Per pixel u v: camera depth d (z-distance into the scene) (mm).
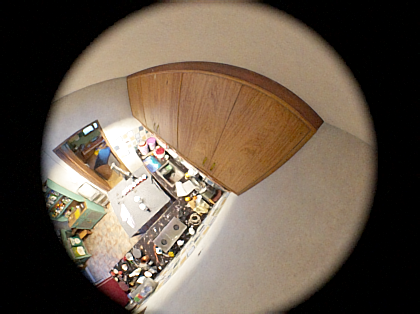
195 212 1469
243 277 103
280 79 145
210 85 337
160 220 1182
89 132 1446
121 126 1109
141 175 1585
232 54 127
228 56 148
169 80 410
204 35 59
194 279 197
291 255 70
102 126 726
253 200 458
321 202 86
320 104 86
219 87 325
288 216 168
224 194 1374
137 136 1617
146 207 1186
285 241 115
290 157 318
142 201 1273
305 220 105
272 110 268
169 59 232
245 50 87
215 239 476
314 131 182
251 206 431
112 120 863
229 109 377
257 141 397
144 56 136
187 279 217
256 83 232
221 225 595
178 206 1455
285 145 314
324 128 132
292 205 180
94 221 668
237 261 183
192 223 1314
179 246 980
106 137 894
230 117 402
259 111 305
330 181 81
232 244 299
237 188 714
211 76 300
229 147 521
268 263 98
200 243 616
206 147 632
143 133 1735
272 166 418
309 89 80
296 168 250
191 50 139
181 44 97
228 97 339
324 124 132
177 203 1486
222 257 260
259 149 414
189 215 1403
